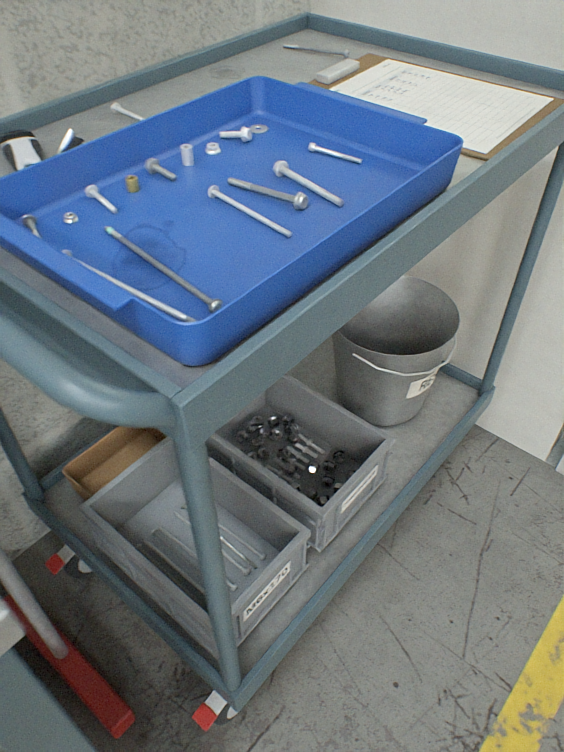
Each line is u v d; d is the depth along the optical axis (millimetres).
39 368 376
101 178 652
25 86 830
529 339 1273
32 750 429
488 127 754
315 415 1126
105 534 908
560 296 1172
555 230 1106
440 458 1141
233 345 469
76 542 996
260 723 1040
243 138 720
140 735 1028
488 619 1166
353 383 1132
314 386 1277
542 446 1411
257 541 1007
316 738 1024
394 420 1182
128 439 1156
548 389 1311
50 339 503
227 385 434
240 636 882
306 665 1107
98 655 1122
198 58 912
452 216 619
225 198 618
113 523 1005
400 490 1091
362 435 1062
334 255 523
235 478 966
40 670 1103
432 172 594
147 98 838
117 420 379
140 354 470
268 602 921
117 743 1020
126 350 473
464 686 1081
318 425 1138
